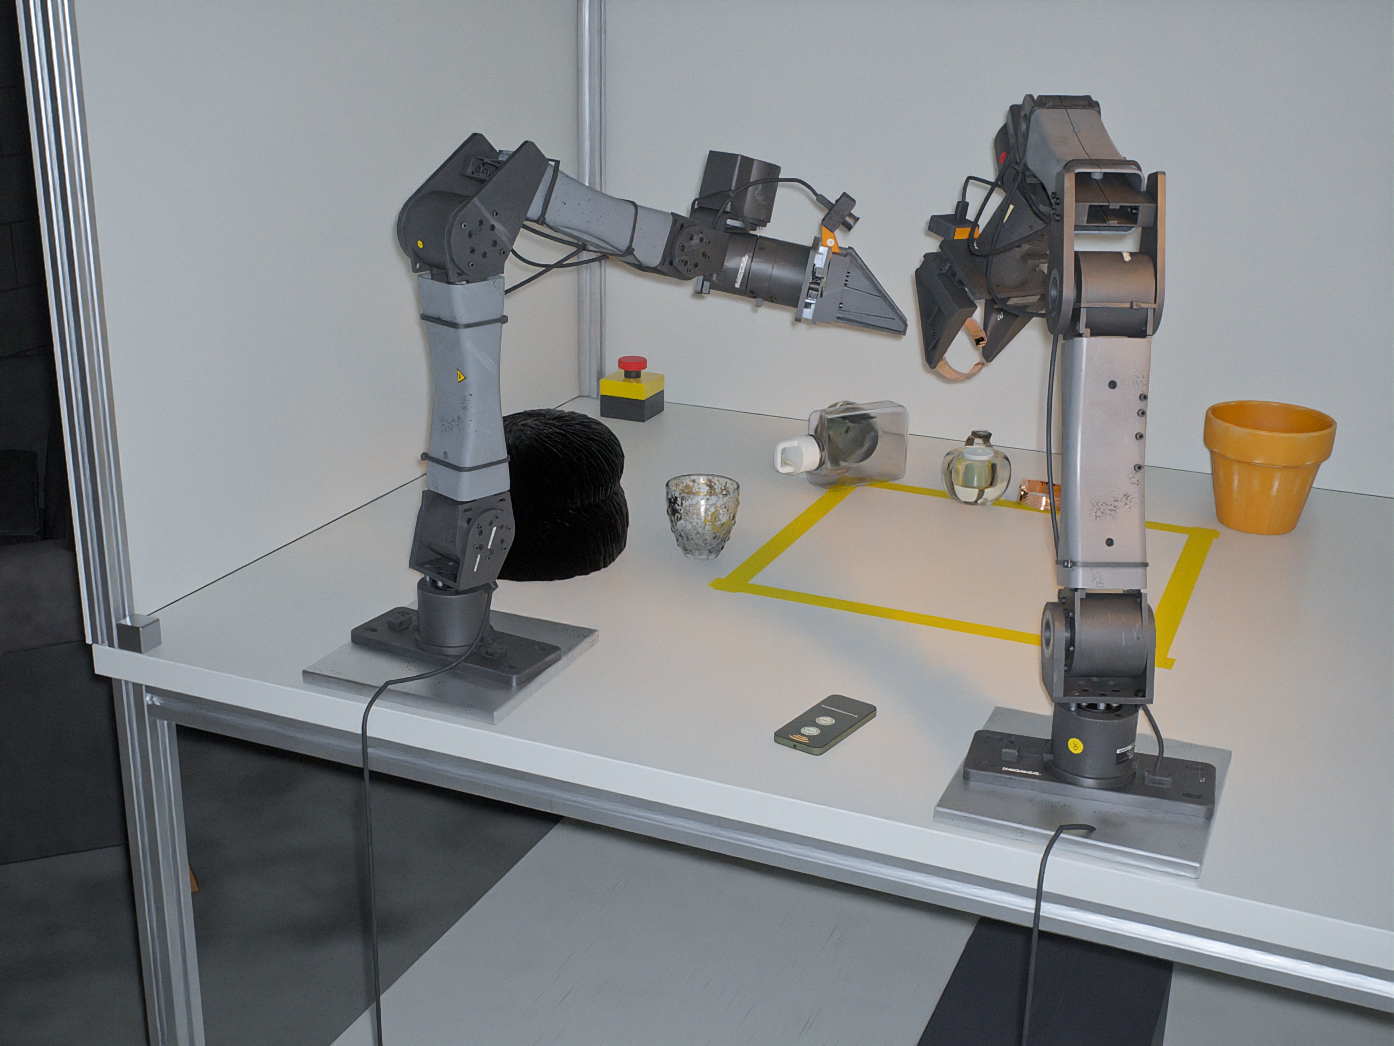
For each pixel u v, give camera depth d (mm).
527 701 1456
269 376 1743
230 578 1718
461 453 1443
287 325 1759
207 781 3127
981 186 2129
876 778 1335
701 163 2270
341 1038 2042
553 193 1436
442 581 1481
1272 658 1575
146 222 1539
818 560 1800
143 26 1499
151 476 1597
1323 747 1402
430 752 1443
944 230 1626
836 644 1587
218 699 1510
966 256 1584
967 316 1582
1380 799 1318
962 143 2122
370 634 1529
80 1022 2434
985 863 1248
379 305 1912
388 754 1474
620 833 2520
